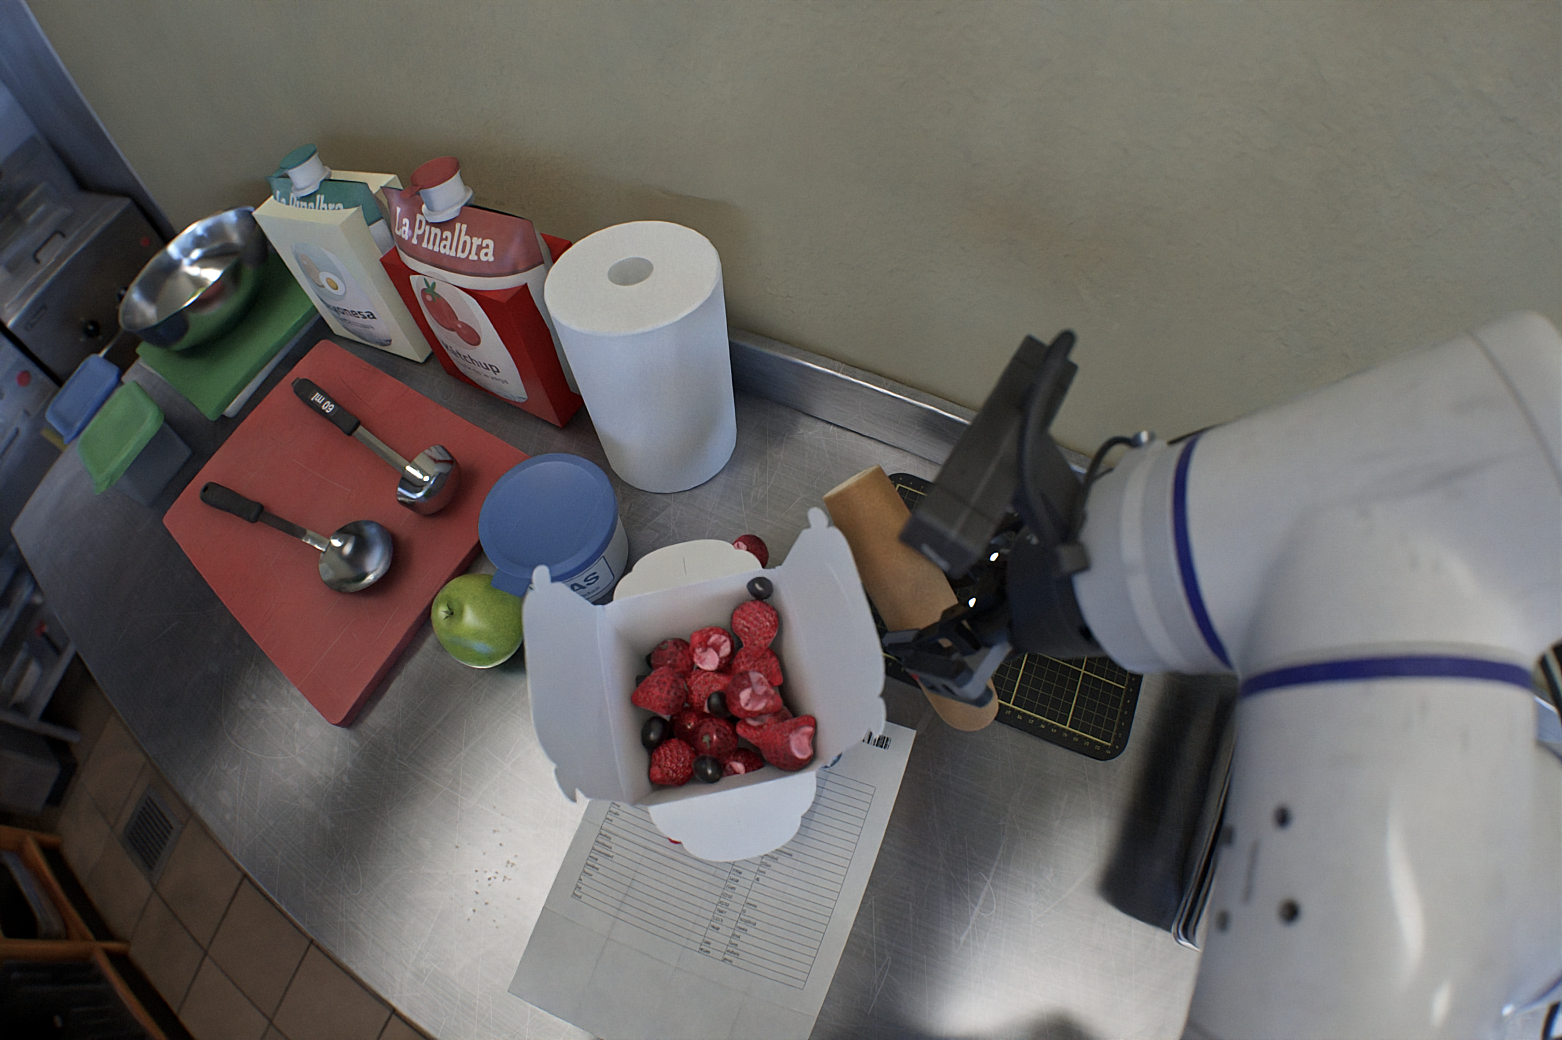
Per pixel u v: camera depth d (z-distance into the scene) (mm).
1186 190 281
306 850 414
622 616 429
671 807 353
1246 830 139
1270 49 195
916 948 381
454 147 514
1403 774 101
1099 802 420
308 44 446
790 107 360
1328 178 226
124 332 1068
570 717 320
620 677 415
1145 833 404
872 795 434
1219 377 367
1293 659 141
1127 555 217
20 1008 587
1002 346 450
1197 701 449
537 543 455
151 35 488
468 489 553
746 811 355
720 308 427
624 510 554
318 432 598
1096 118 277
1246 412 375
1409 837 94
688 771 407
